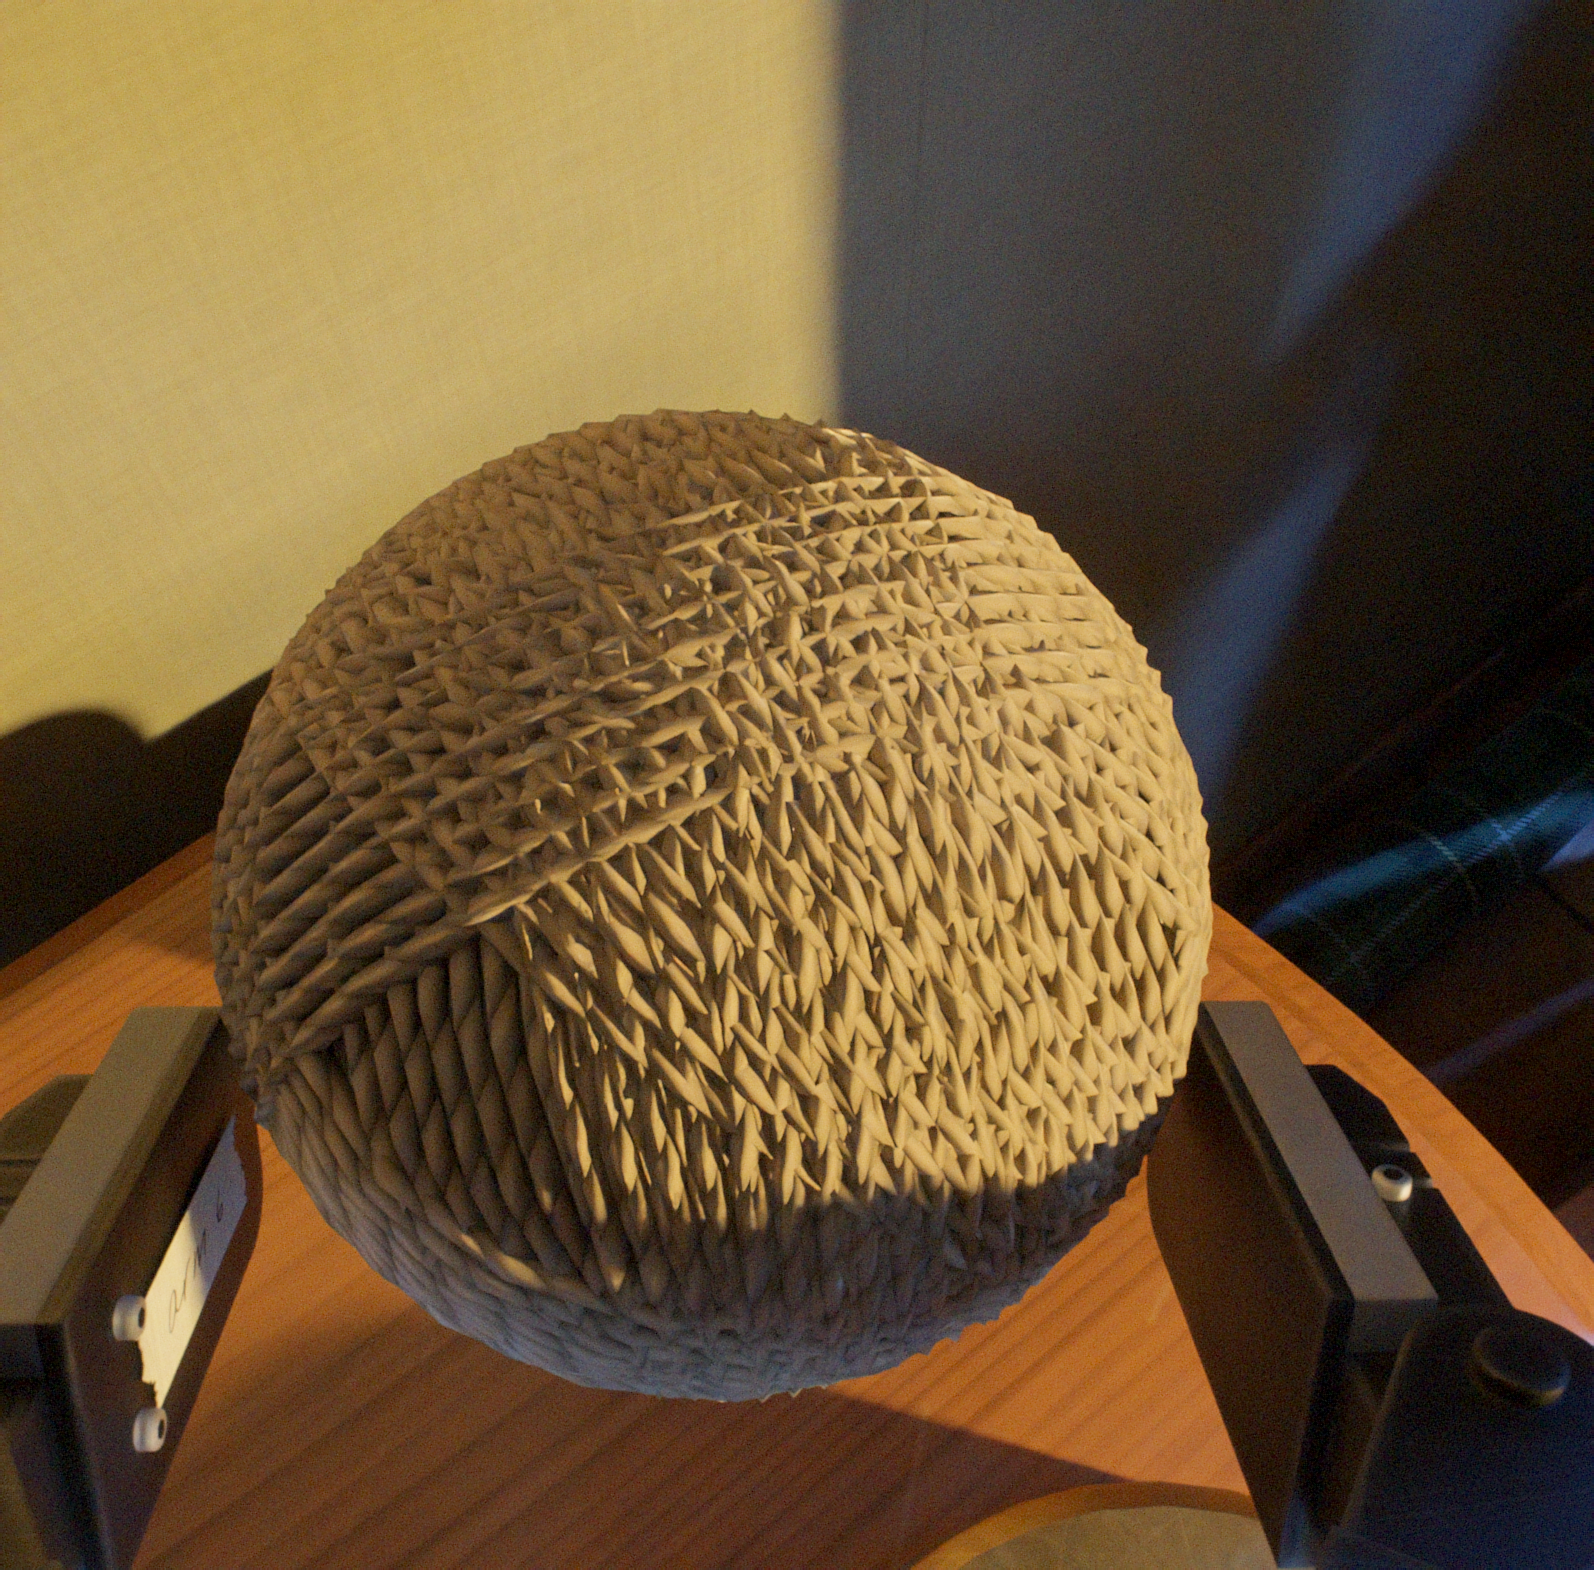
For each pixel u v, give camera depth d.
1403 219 0.572
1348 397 0.656
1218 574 0.703
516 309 0.332
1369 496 0.759
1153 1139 0.123
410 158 0.290
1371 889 1.116
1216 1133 0.120
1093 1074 0.107
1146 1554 0.228
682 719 0.098
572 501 0.108
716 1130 0.098
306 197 0.282
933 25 0.352
